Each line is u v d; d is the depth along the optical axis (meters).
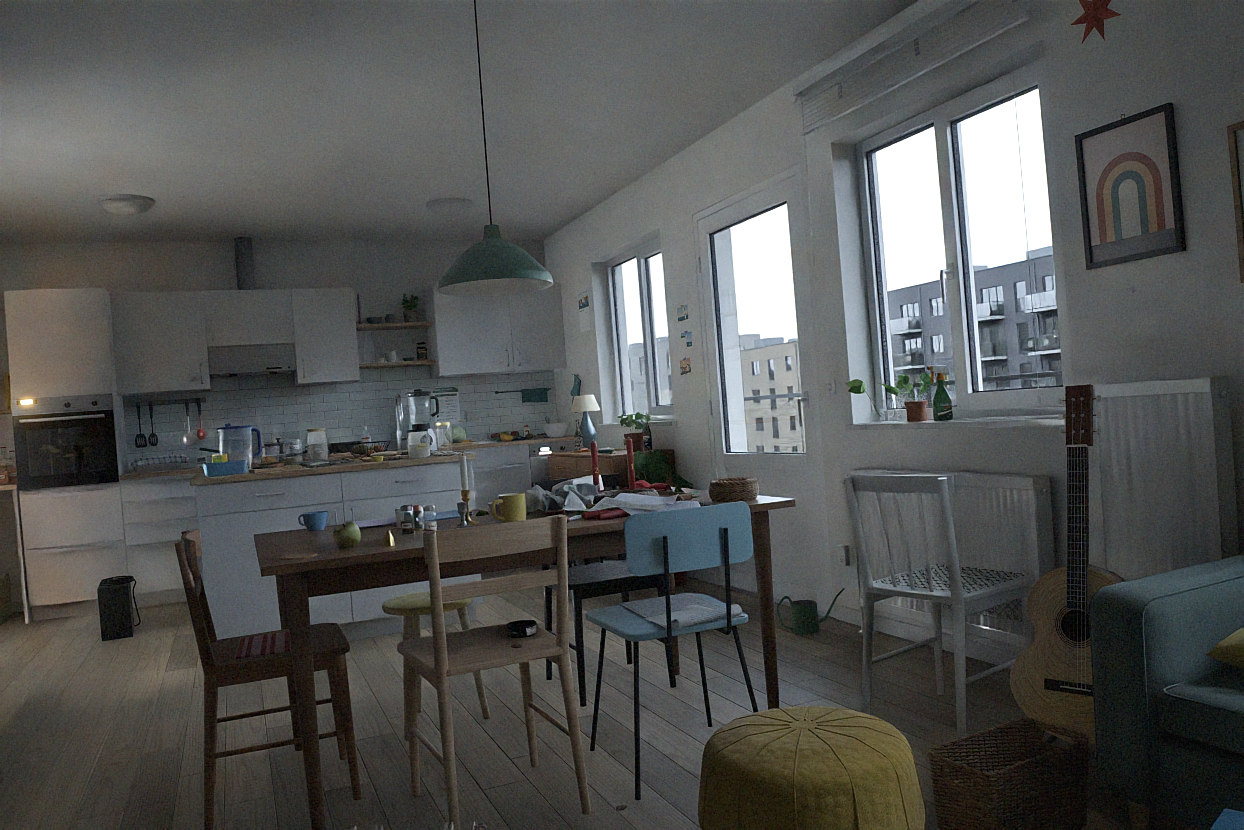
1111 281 2.848
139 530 6.014
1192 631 1.901
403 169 5.331
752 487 2.979
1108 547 2.812
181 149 4.605
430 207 6.185
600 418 6.913
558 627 2.429
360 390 7.164
